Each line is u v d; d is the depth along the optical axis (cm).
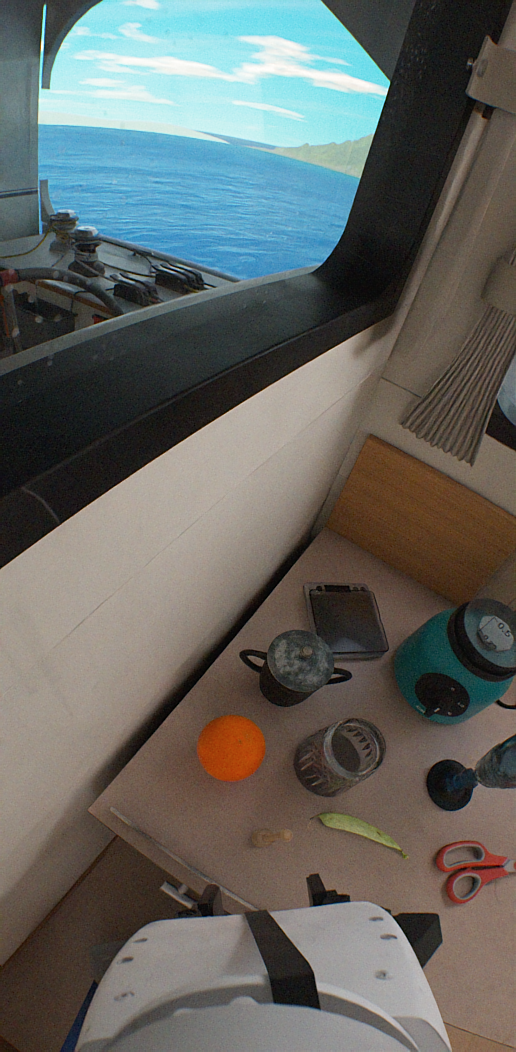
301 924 11.8
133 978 8.6
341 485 70.8
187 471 23.6
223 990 6.2
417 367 52.6
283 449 36.5
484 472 55.7
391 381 55.8
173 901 95.9
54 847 46.4
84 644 24.1
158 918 92.0
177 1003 6.1
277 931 10.3
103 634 25.7
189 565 32.5
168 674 46.5
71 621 21.3
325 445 49.8
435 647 50.7
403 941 9.9
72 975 76.8
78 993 74.0
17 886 41.2
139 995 7.6
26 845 35.3
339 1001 6.0
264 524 45.8
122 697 36.3
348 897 16.1
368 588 67.2
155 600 30.4
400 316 46.1
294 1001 6.0
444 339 48.5
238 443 27.5
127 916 90.7
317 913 13.0
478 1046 73.0
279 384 27.6
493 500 57.3
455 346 48.3
